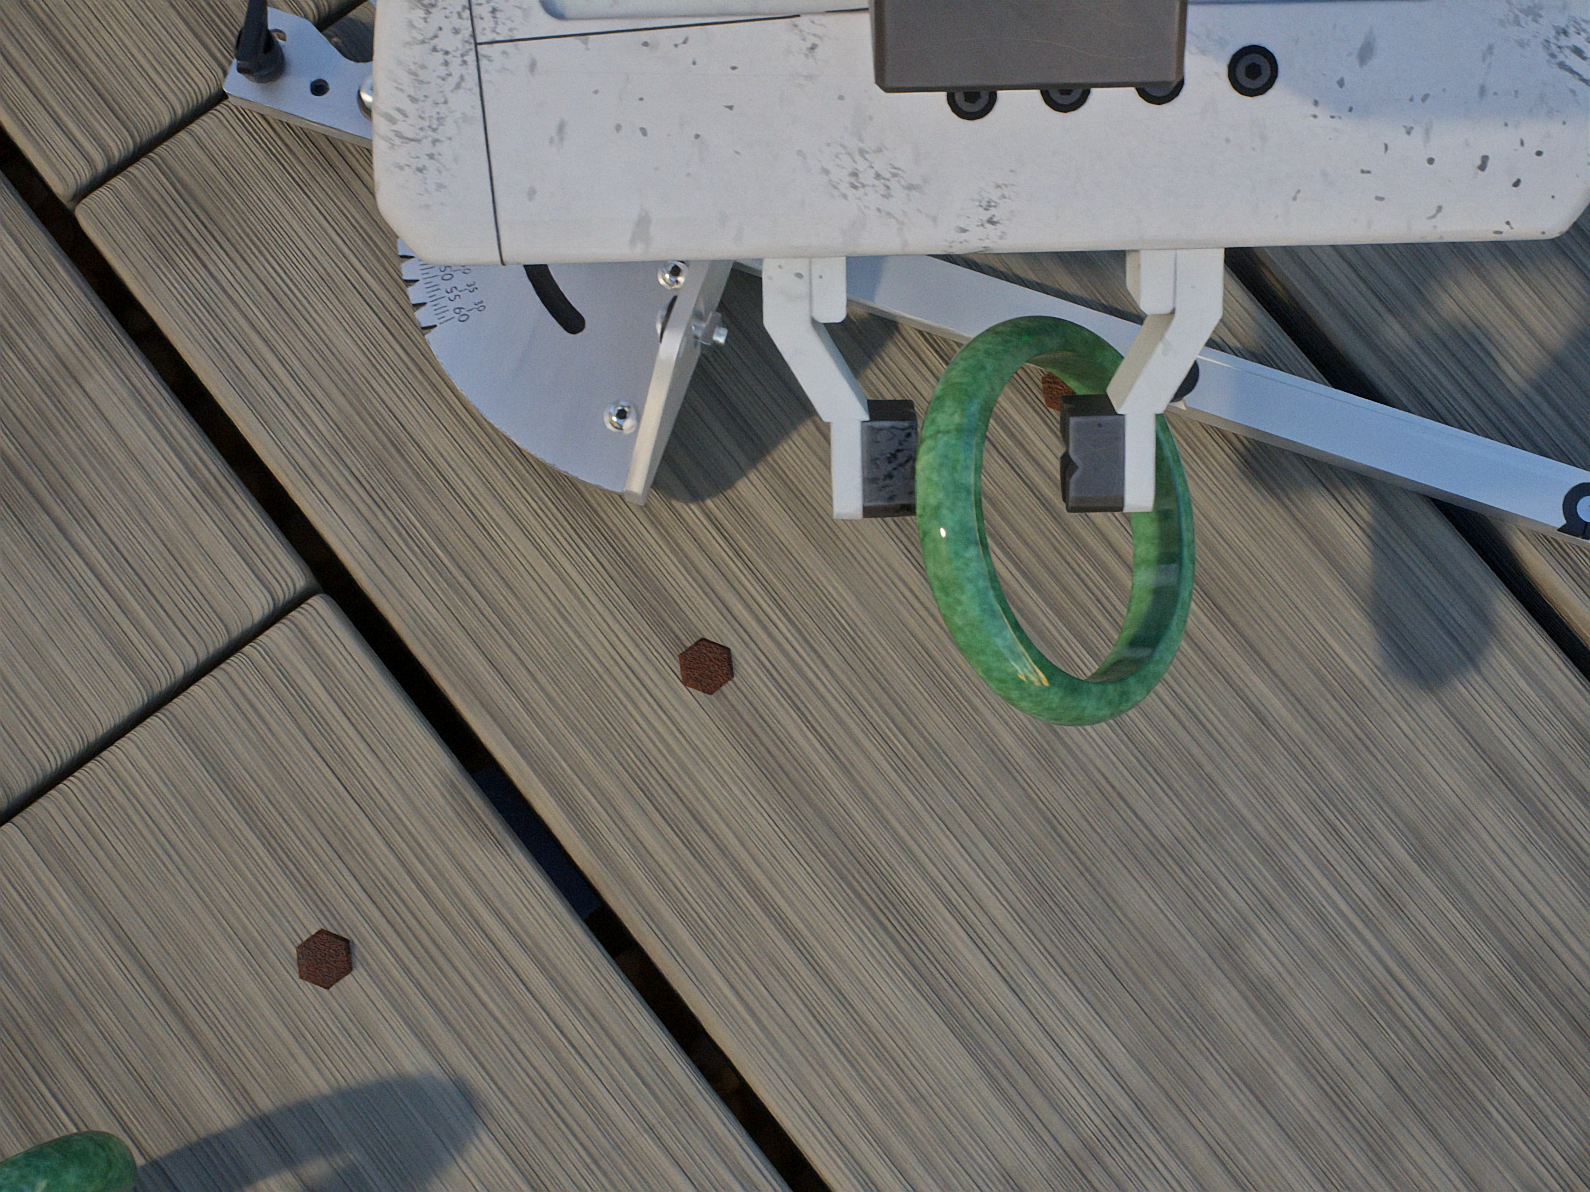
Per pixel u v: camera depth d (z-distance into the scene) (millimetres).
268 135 593
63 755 562
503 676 567
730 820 561
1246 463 580
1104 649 571
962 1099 549
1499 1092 551
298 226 589
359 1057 549
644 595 571
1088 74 386
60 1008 550
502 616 570
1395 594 574
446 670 567
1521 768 567
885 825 561
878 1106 548
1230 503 578
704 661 567
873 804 562
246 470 1154
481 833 560
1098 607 573
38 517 573
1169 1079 551
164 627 568
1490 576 576
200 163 591
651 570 573
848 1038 551
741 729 565
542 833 598
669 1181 545
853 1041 551
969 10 381
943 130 459
